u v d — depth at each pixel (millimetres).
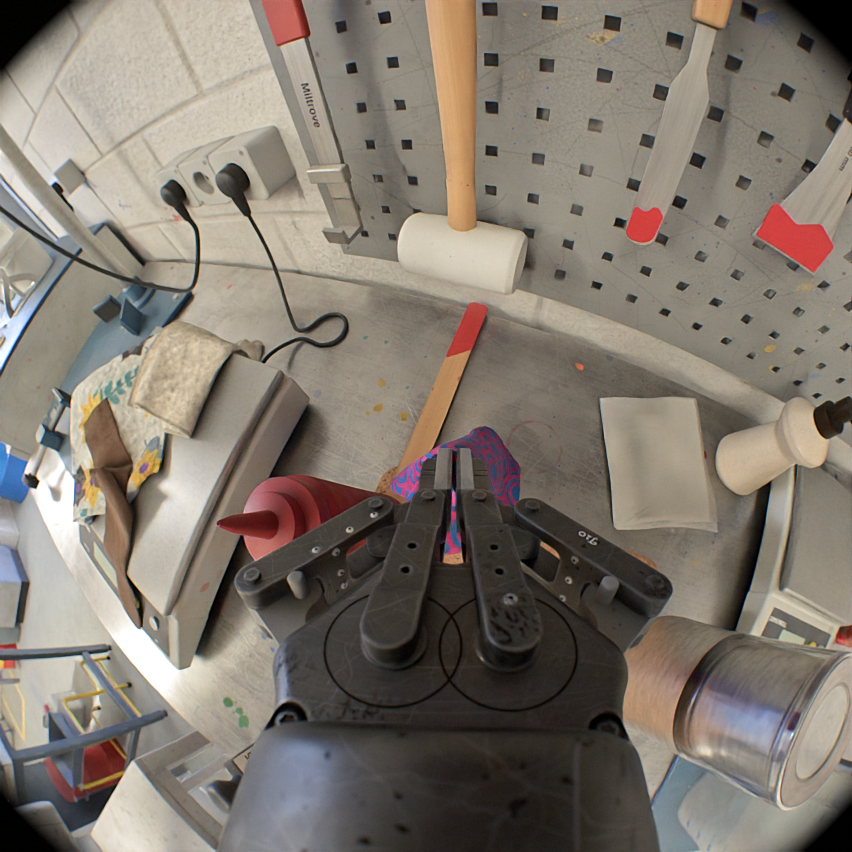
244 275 488
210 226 443
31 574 1230
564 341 368
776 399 277
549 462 319
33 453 431
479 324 383
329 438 354
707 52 54
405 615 63
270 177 273
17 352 381
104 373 282
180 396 283
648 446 305
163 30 105
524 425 336
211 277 505
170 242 534
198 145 273
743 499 273
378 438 348
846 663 54
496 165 211
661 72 92
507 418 341
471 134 153
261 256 489
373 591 70
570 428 329
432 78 155
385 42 132
